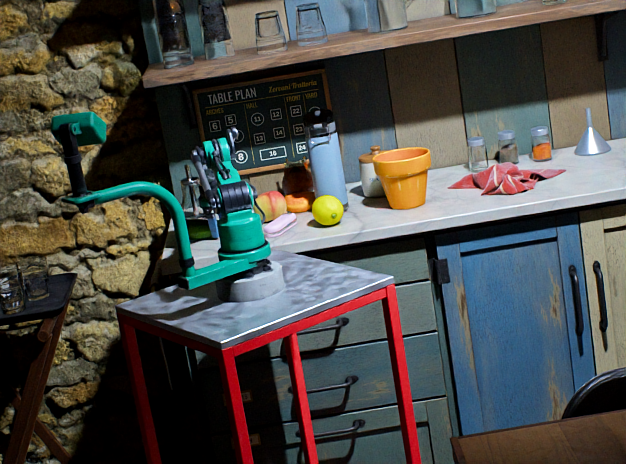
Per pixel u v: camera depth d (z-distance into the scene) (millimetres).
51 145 3719
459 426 3401
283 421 3358
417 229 3212
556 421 2219
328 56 3358
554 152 3663
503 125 3672
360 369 3329
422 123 3664
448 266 3270
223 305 2815
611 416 2204
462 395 3357
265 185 3689
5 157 3722
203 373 3316
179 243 2722
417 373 3338
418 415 3366
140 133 3719
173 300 2906
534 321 3323
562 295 3308
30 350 3858
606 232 3271
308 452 3271
